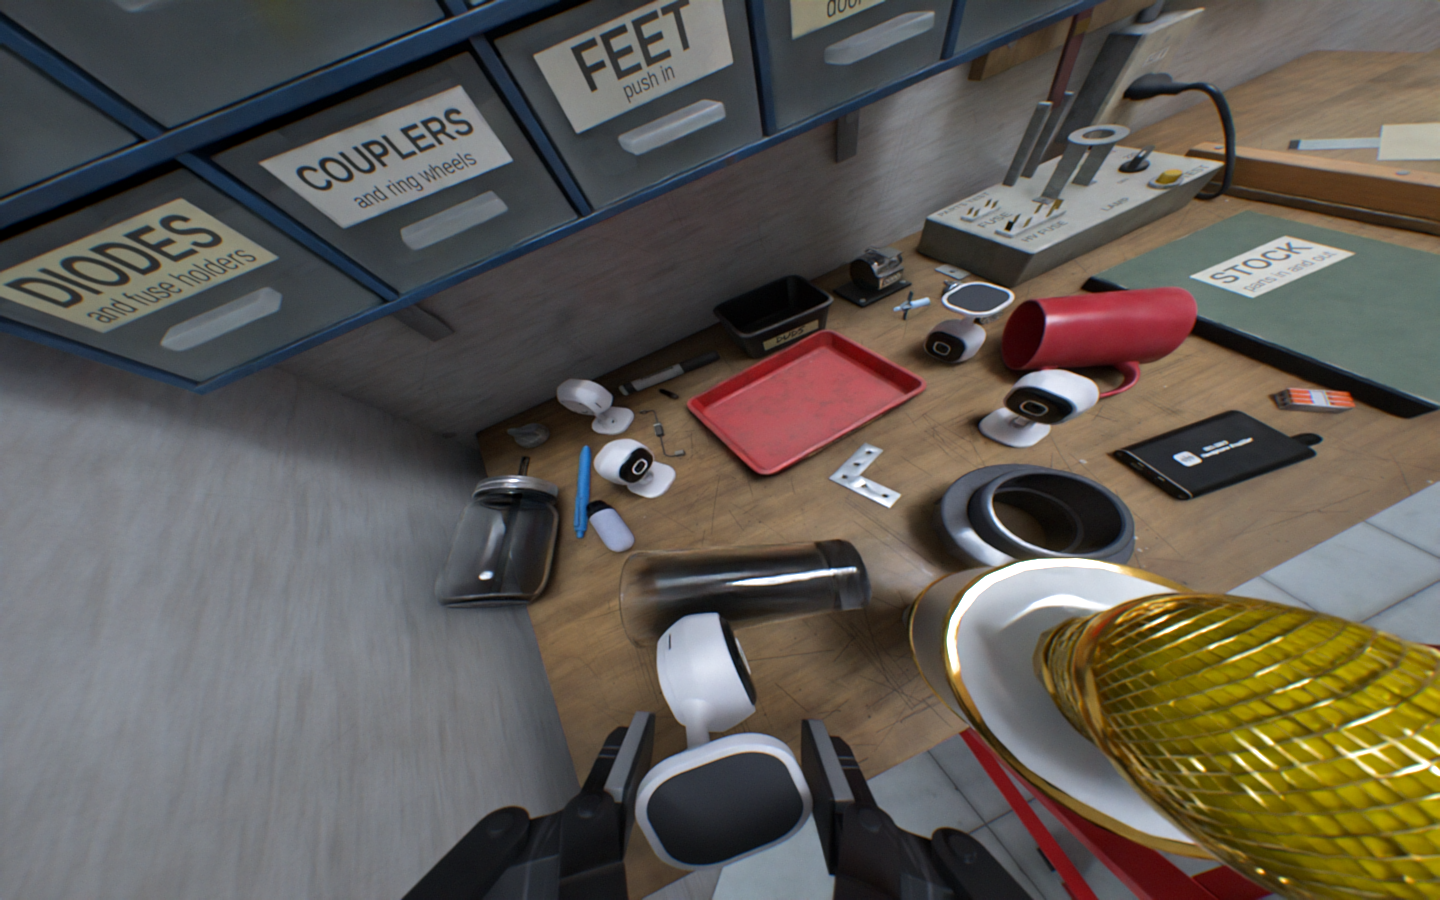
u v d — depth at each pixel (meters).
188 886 0.139
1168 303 0.289
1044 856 0.709
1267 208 0.414
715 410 0.424
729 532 0.346
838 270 0.518
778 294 0.465
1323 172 0.378
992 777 0.678
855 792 0.103
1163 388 0.330
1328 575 0.869
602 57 0.160
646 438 0.429
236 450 0.260
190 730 0.163
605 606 0.333
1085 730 0.077
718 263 0.440
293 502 0.268
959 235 0.436
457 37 0.139
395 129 0.153
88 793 0.135
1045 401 0.270
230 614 0.200
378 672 0.238
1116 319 0.296
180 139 0.133
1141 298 0.296
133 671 0.162
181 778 0.153
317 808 0.178
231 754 0.168
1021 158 0.422
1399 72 0.471
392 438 0.402
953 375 0.385
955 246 0.450
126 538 0.187
